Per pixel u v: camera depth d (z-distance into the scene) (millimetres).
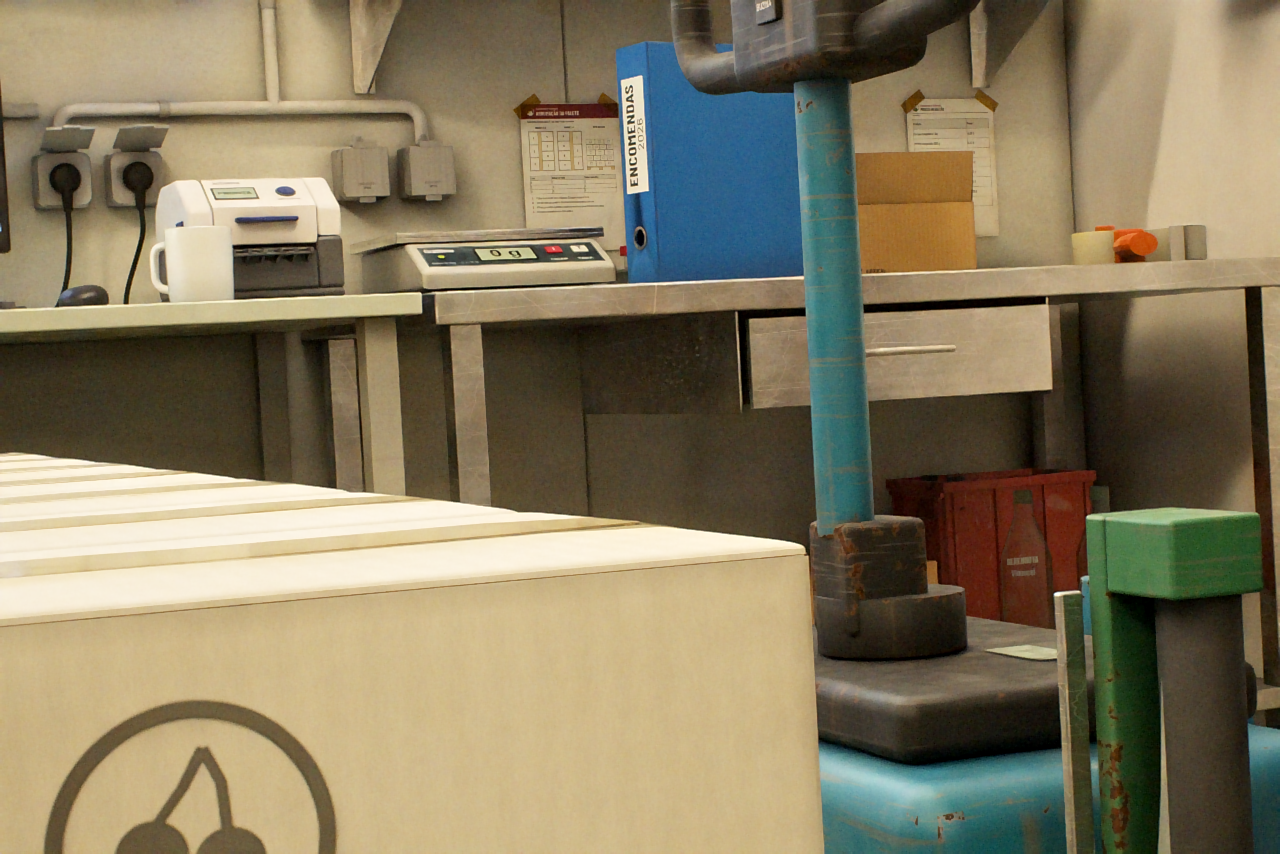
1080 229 3975
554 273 3212
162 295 3207
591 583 426
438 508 619
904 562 1565
